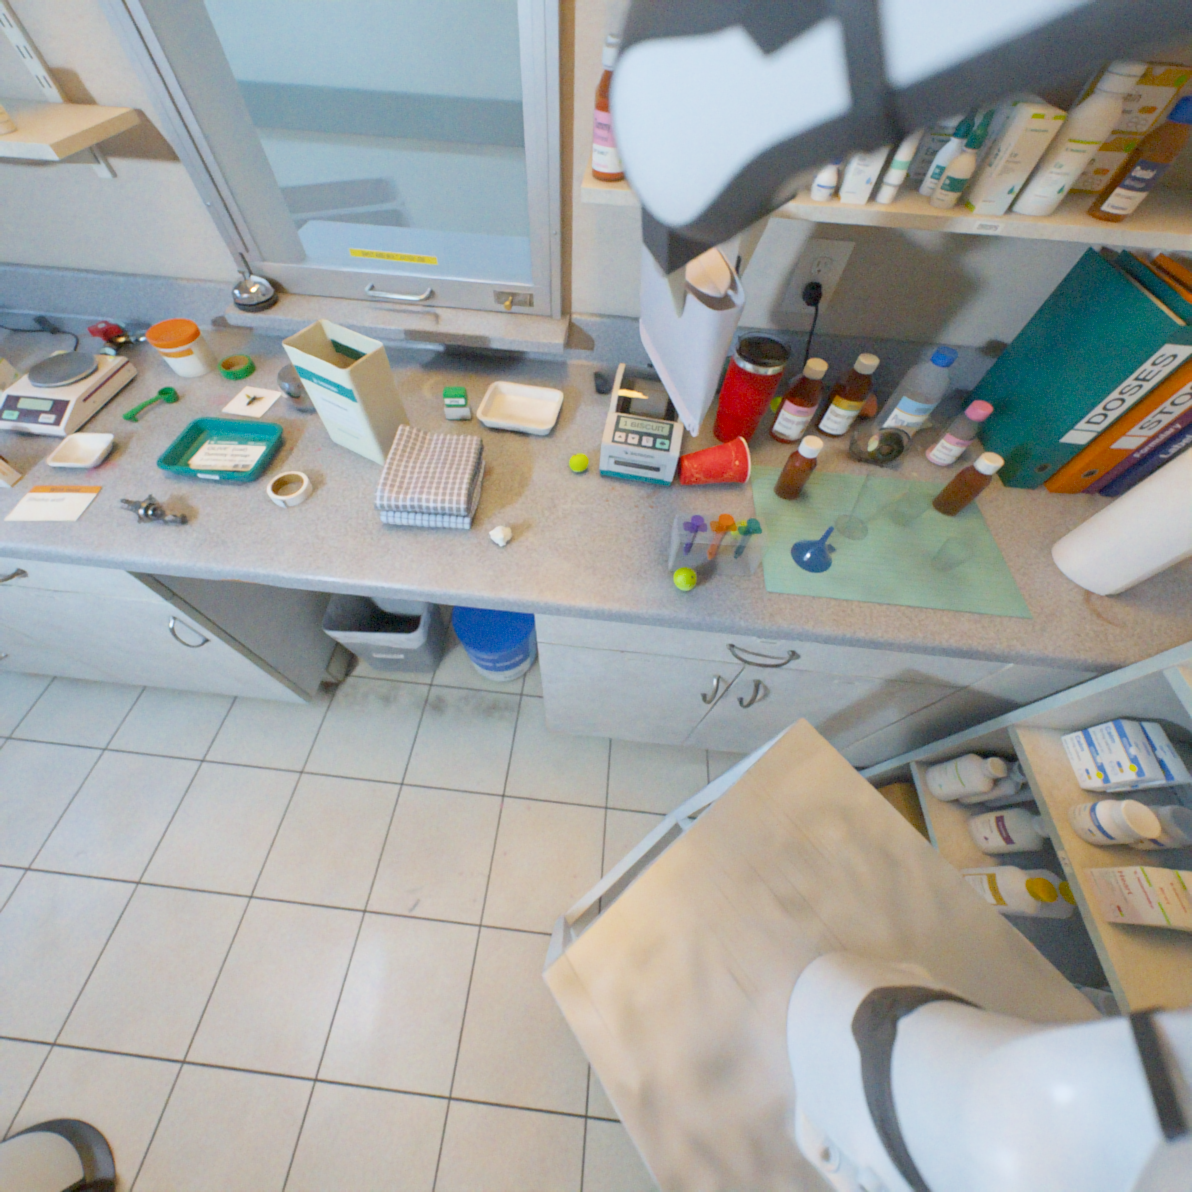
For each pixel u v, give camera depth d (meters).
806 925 0.477
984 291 0.867
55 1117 0.990
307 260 1.058
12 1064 1.031
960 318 0.909
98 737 1.415
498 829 1.315
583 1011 0.435
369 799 1.346
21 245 0.975
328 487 0.809
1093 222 0.624
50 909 1.183
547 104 0.694
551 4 0.615
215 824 1.298
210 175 0.817
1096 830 0.688
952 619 0.703
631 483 0.838
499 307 0.954
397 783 1.373
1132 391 0.694
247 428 0.860
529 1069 1.053
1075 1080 0.240
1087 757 0.752
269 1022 1.082
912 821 1.072
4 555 0.743
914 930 0.478
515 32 1.705
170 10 0.714
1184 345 0.636
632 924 0.473
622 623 0.775
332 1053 1.057
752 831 0.523
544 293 0.923
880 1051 0.331
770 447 0.904
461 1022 1.092
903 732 1.069
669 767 1.421
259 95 1.901
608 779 1.399
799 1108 0.401
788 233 0.824
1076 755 0.769
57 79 0.753
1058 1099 0.242
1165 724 0.748
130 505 0.745
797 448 0.905
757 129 0.165
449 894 1.228
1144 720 0.743
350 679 1.541
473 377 0.997
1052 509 0.837
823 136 0.150
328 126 1.959
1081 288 0.758
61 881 1.215
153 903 1.196
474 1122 1.006
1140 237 0.620
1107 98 0.540
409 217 1.495
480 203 2.148
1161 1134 0.187
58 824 1.286
